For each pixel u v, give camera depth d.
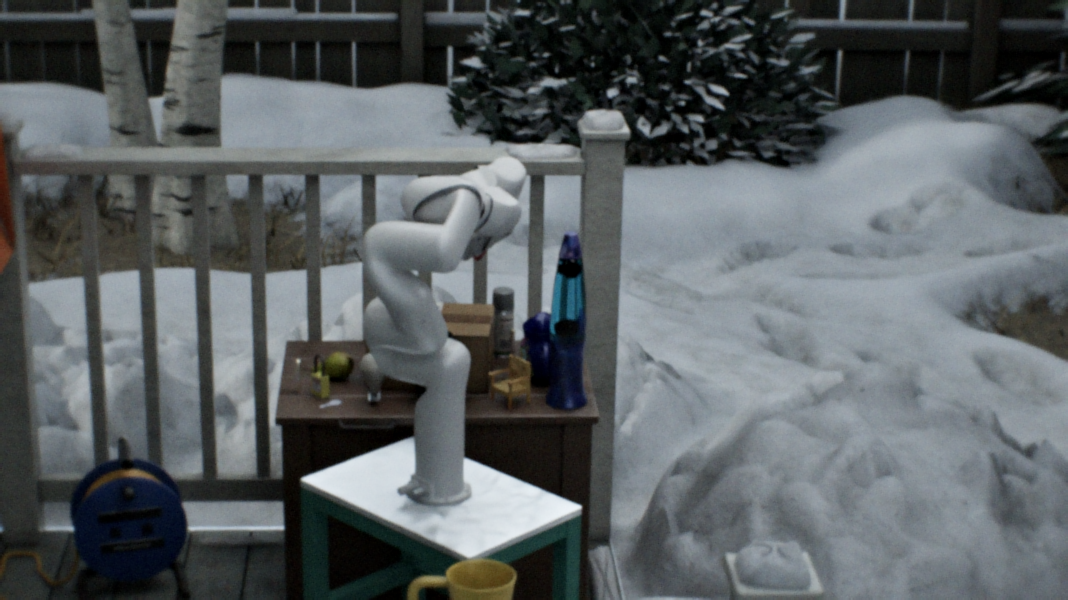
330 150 4.454
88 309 4.498
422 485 3.801
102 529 4.352
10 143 4.330
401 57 8.197
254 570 4.564
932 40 8.410
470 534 3.687
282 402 4.159
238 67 8.296
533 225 4.501
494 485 3.892
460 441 3.793
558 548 3.829
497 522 3.737
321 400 4.174
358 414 4.108
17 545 4.649
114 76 6.856
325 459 4.139
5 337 4.478
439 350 3.688
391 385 4.232
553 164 4.416
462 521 3.738
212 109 6.541
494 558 3.660
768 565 2.392
